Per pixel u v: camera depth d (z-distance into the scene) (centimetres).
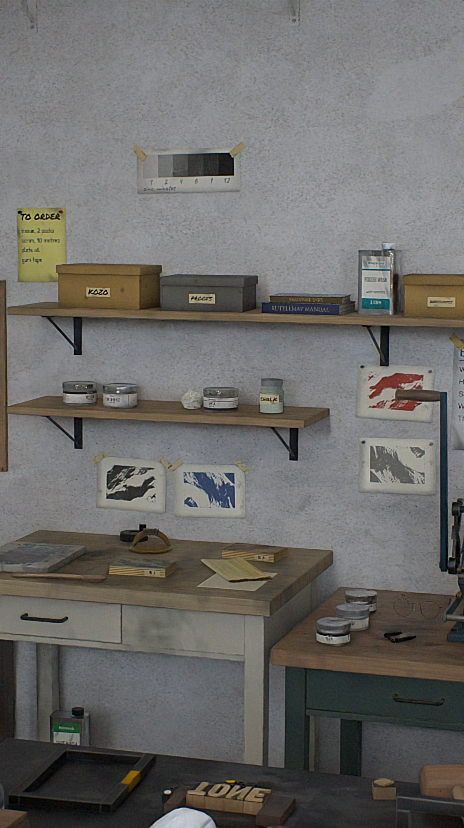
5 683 488.9
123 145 466.9
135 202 467.9
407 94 441.6
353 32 443.9
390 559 458.2
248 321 435.0
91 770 270.9
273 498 466.2
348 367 455.2
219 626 411.0
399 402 451.8
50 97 471.7
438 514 452.7
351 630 413.7
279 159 454.0
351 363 454.9
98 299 449.5
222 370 466.2
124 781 261.0
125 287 446.3
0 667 485.2
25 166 476.5
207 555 452.7
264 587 415.9
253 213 458.0
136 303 445.7
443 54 437.5
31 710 496.8
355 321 426.4
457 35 435.8
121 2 462.1
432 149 441.3
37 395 484.0
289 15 448.0
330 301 431.3
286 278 457.5
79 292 451.2
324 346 456.6
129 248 470.1
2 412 485.8
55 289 478.3
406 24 439.4
